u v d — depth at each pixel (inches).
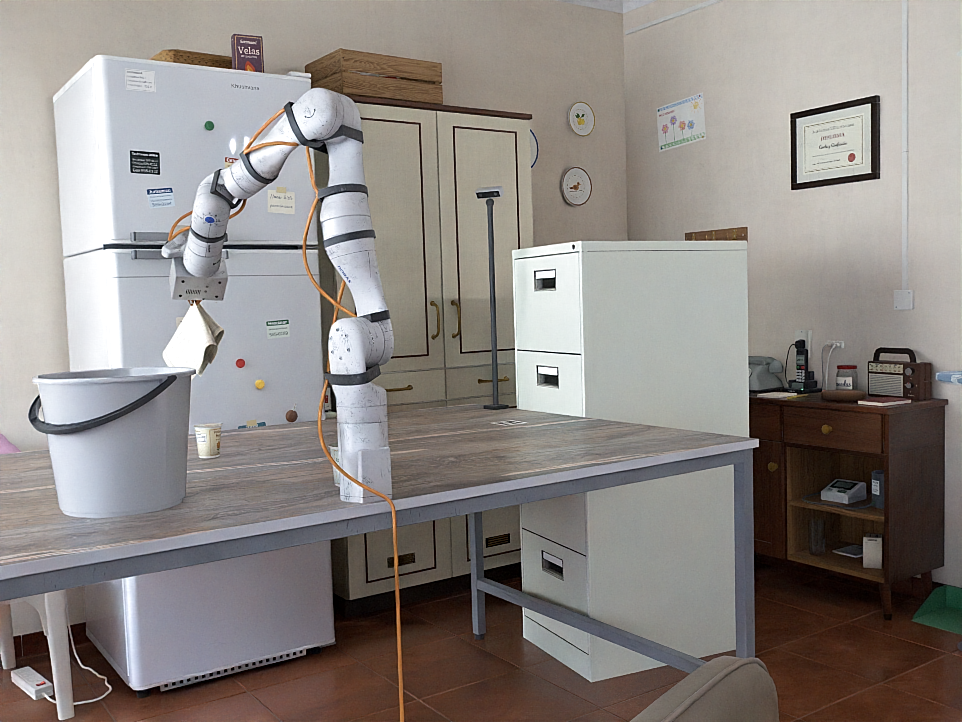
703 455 86.41
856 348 147.94
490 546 152.00
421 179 141.98
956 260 133.97
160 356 110.96
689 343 117.80
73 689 117.08
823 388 153.35
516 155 151.63
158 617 112.06
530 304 122.76
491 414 116.71
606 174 184.57
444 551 147.17
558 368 117.09
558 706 107.85
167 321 111.25
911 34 137.23
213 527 61.09
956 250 133.87
